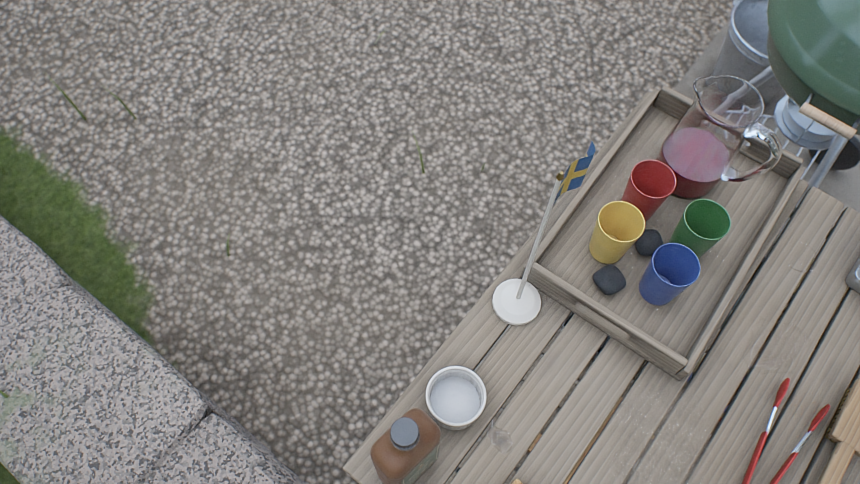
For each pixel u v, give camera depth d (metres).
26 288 1.489
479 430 1.032
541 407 1.050
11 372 1.260
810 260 1.171
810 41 1.357
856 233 1.197
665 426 1.040
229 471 1.191
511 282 1.127
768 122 2.193
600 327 1.100
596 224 1.088
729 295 1.089
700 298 1.125
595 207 1.198
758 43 2.223
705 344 1.053
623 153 1.250
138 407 1.235
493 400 1.053
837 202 1.224
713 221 1.119
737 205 1.206
